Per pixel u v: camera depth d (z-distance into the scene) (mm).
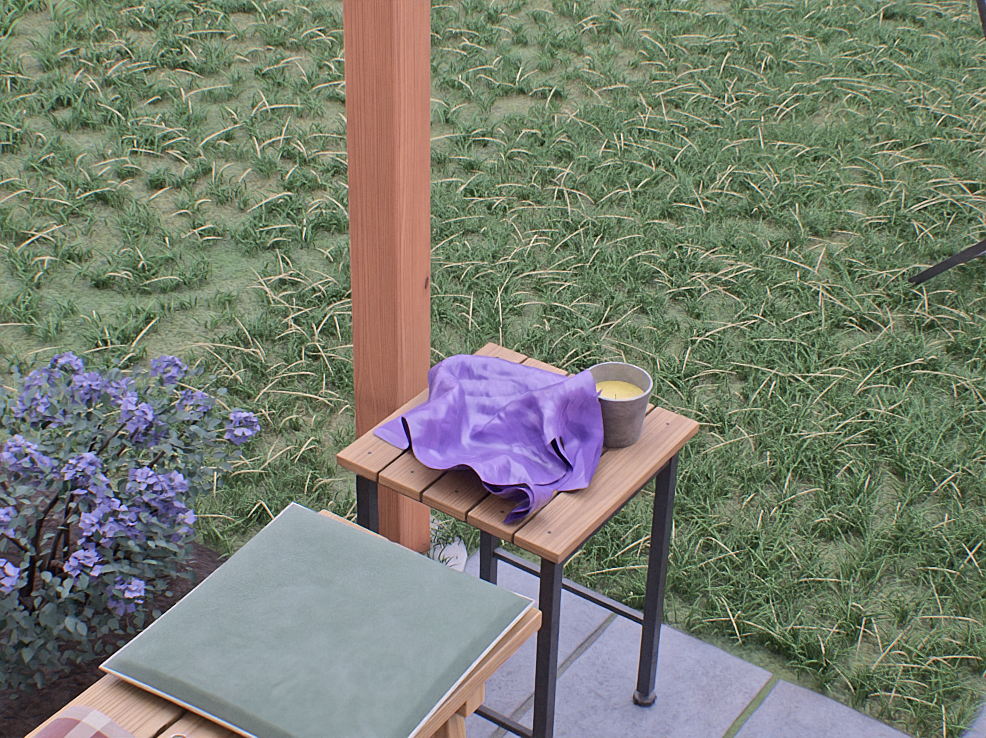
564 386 2134
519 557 2817
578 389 2134
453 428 2156
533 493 2017
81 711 1772
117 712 1850
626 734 2460
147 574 2353
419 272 2486
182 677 1843
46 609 2232
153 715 1847
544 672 2143
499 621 1948
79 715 1765
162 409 2600
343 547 2041
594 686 2546
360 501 2209
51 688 2452
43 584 2516
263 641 1892
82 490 2296
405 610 1944
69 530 2549
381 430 2208
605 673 2571
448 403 2150
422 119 2356
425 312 2539
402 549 2046
